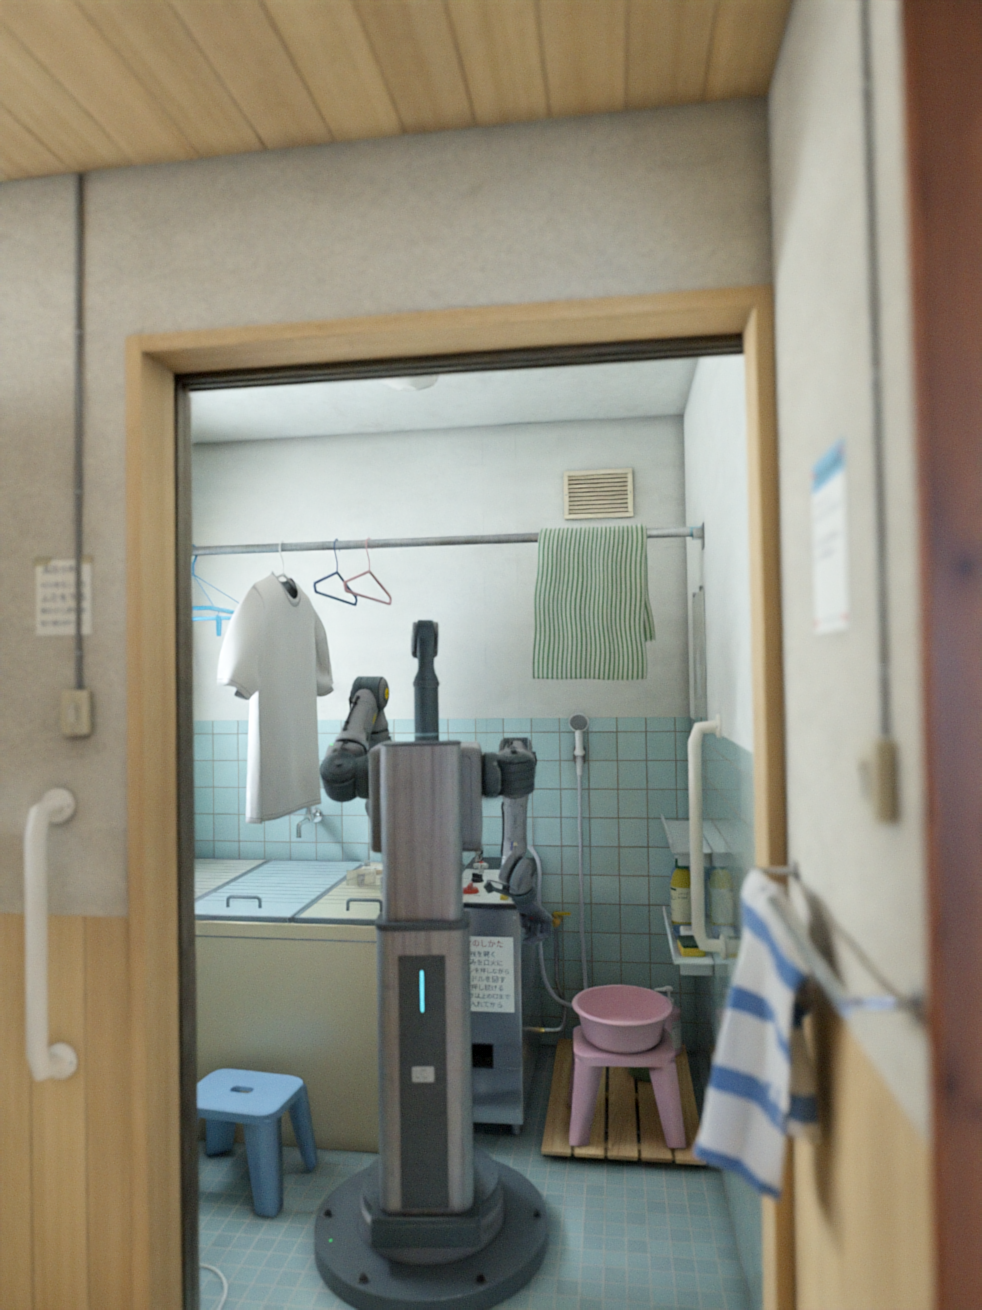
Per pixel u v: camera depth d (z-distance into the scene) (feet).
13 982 4.821
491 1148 7.621
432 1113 5.903
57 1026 4.776
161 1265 4.785
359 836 10.115
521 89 4.232
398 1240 5.840
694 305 4.315
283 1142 7.696
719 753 6.892
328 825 10.174
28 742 4.836
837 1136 3.306
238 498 10.424
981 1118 2.154
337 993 7.648
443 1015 5.917
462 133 4.531
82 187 4.856
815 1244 3.706
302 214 4.655
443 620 10.017
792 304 3.844
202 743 10.431
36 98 4.230
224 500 10.451
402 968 5.926
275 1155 6.783
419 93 4.250
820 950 3.539
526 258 4.467
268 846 10.280
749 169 4.307
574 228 4.433
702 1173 7.184
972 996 2.164
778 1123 3.449
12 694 4.857
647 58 4.028
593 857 9.706
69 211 4.865
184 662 5.189
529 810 9.824
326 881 9.103
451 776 6.015
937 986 2.184
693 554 8.790
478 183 4.513
